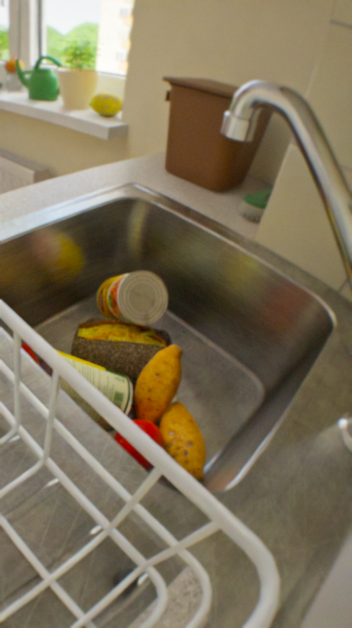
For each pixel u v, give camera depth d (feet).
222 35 1.721
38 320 1.846
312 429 0.834
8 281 1.549
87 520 0.718
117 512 0.730
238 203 1.789
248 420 1.481
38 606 0.595
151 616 0.517
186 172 1.907
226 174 1.756
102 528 0.703
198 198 1.783
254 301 1.496
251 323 1.557
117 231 1.844
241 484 0.743
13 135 4.058
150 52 2.182
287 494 0.717
